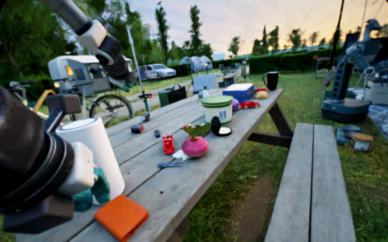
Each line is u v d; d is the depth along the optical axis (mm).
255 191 1248
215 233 981
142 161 505
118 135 742
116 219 298
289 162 871
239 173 1476
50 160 122
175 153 527
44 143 124
